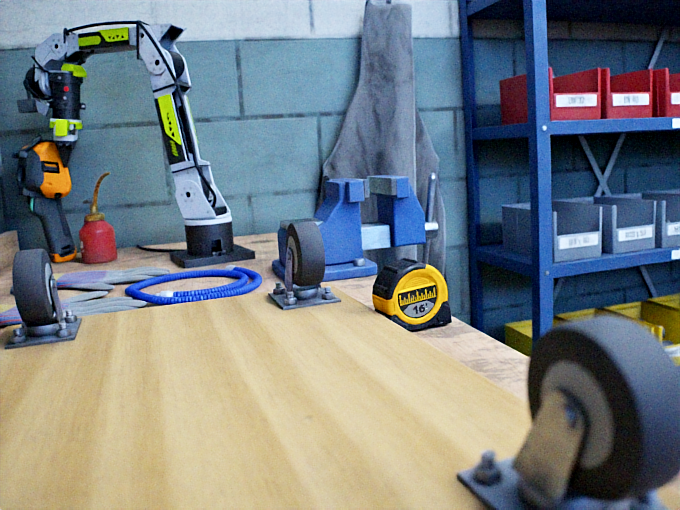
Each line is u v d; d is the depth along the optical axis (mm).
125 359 526
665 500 267
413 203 983
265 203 1558
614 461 219
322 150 1583
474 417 371
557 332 246
